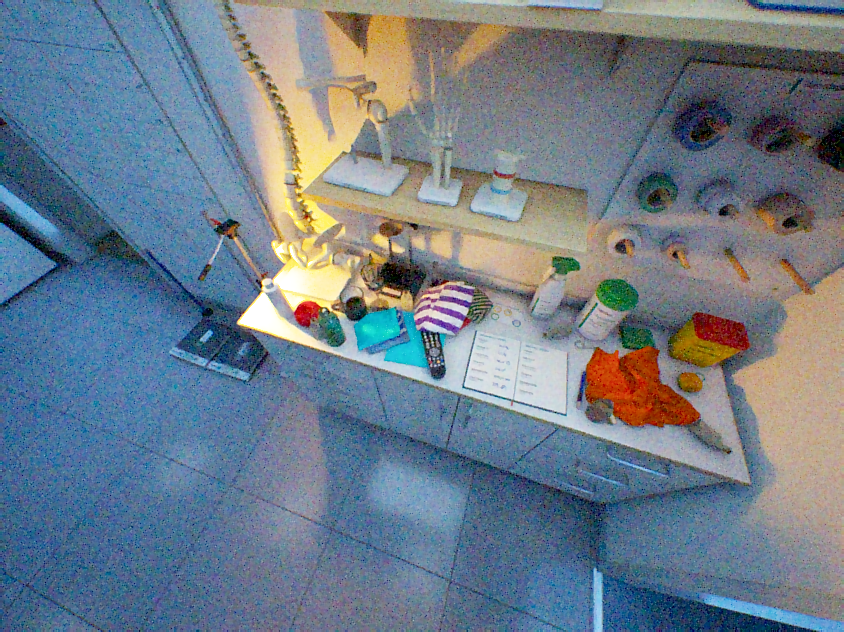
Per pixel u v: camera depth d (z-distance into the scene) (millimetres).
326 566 1374
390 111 793
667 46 552
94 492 1542
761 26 349
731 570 794
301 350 1104
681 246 753
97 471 1598
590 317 963
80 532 1445
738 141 606
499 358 971
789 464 727
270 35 745
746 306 900
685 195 709
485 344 1001
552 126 704
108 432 1715
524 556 1396
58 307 2231
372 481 1573
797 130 513
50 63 1010
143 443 1680
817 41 345
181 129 1064
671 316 1015
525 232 684
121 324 2144
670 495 1069
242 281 1796
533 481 1575
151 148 1170
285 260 1166
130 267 2472
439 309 1009
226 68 844
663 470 907
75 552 1401
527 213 725
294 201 918
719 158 637
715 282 873
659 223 777
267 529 1453
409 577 1352
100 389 1863
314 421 1752
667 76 582
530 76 647
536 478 1440
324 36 710
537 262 1018
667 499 1077
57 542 1422
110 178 1411
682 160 660
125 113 1075
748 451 835
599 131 683
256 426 1735
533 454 1179
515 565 1377
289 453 1651
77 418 1759
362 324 1037
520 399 892
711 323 880
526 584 1339
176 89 946
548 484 1455
